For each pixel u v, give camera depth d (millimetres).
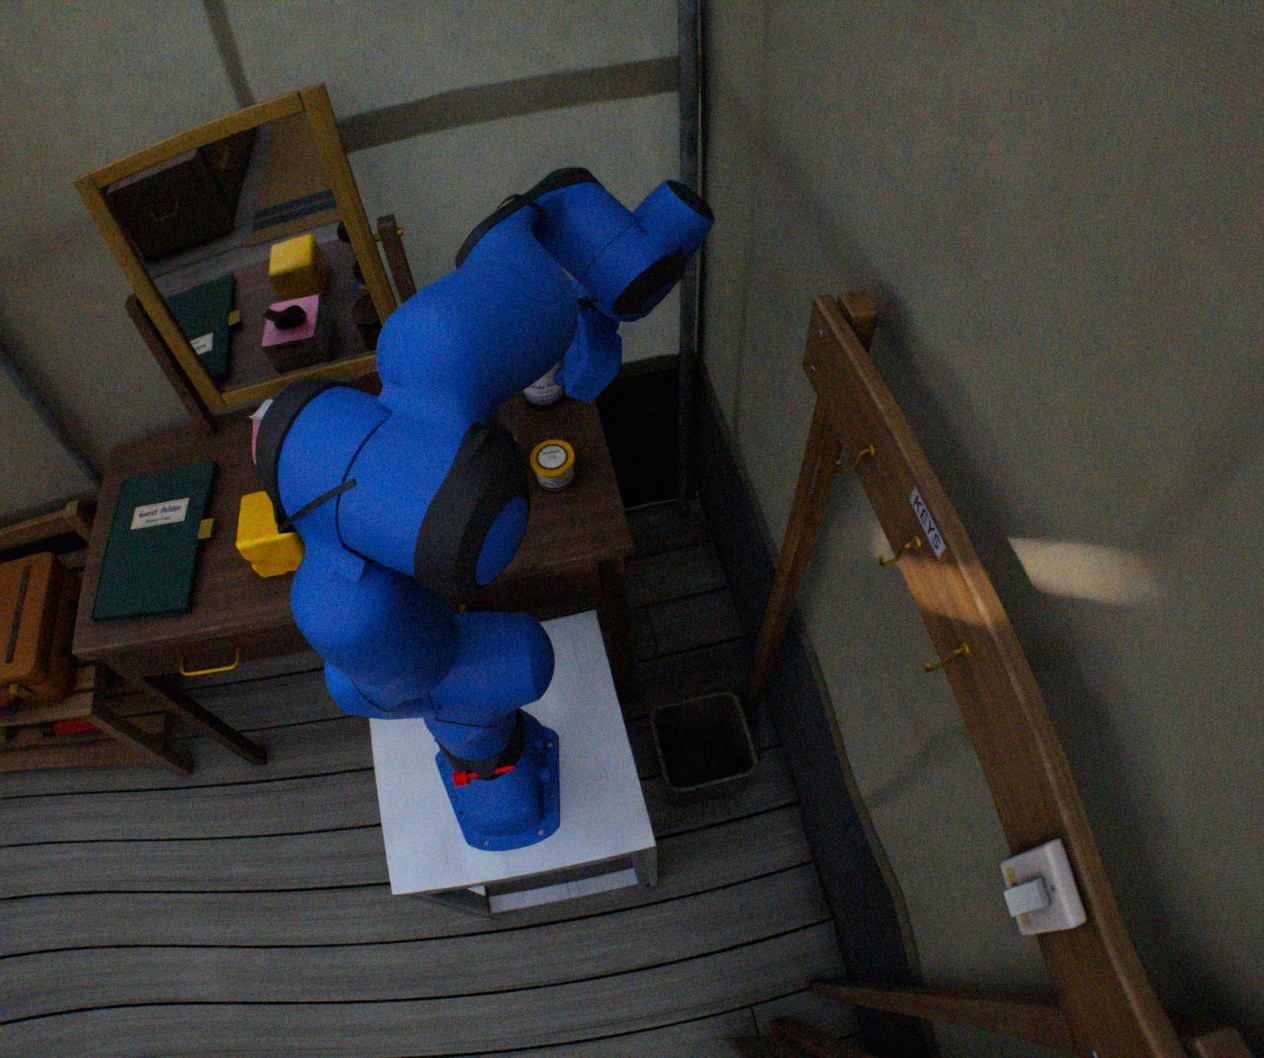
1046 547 521
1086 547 469
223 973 1342
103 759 1520
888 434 597
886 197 633
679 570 1946
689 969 1363
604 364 892
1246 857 308
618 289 751
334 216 1026
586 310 932
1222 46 247
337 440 481
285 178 944
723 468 1595
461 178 1150
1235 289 280
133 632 1073
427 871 951
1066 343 443
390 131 1048
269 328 1175
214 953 1370
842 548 974
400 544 475
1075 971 372
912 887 902
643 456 1879
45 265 1014
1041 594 537
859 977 1151
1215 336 303
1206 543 343
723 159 1089
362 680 575
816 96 718
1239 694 315
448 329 482
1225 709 326
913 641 786
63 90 790
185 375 1207
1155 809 389
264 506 1085
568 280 599
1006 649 470
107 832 1539
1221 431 316
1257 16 231
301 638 1154
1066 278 421
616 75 1052
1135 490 406
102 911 1409
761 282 1082
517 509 496
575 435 1256
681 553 1975
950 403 628
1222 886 324
